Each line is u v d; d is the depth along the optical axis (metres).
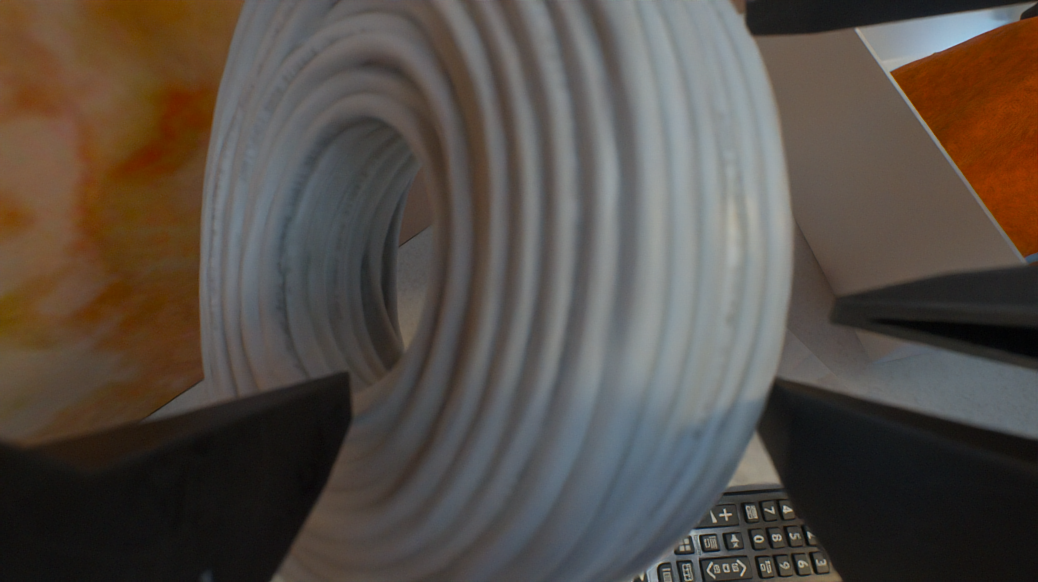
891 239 0.323
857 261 0.352
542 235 0.079
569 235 0.076
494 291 0.083
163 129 0.220
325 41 0.127
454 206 0.091
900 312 0.093
